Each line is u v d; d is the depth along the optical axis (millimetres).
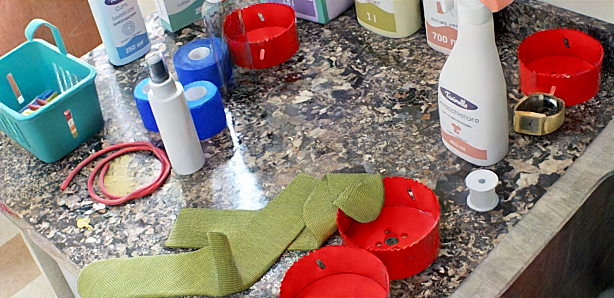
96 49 1252
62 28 1981
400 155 954
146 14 1868
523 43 1012
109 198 981
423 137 971
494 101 862
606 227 913
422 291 800
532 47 1029
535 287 830
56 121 1023
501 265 804
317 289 817
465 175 912
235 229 902
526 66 1034
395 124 998
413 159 945
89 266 894
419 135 975
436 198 829
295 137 1010
